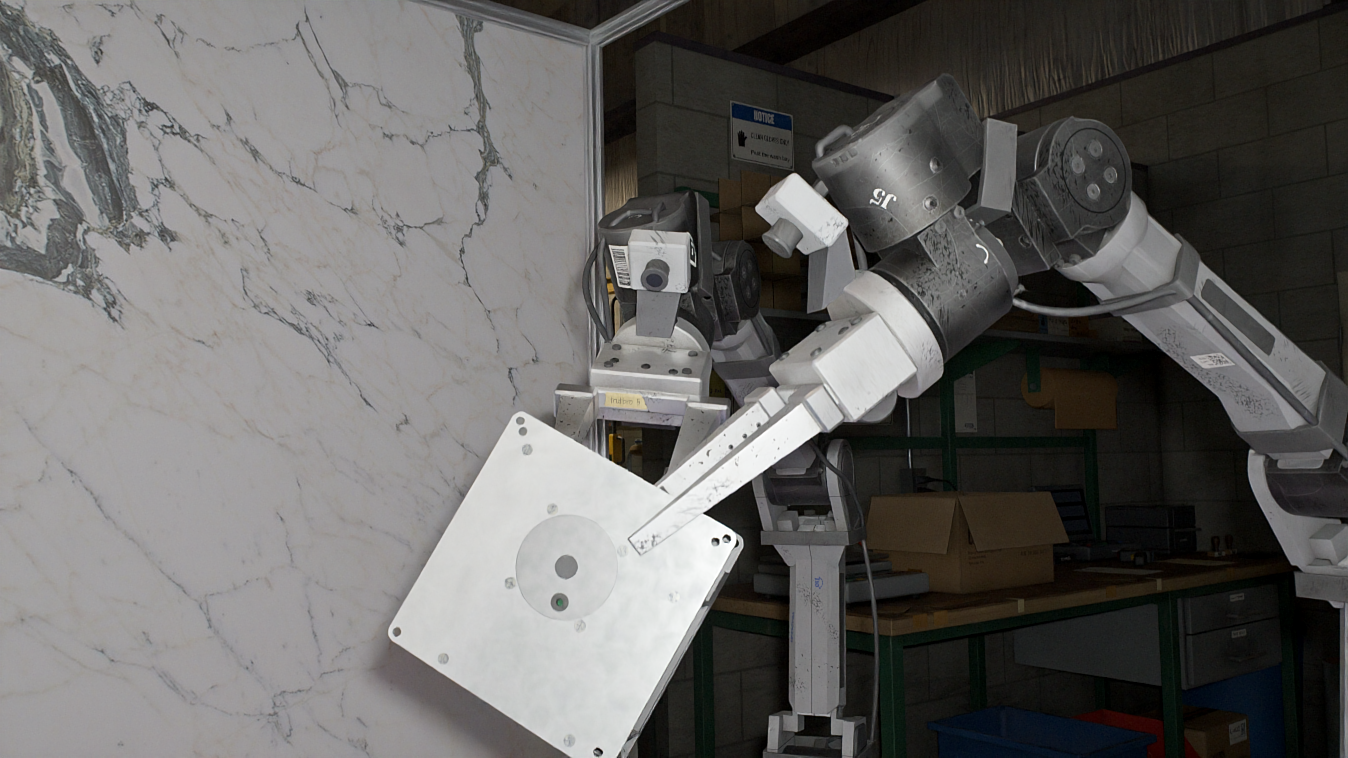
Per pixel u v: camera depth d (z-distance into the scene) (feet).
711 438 1.798
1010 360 13.100
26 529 3.277
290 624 3.756
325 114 3.957
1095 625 11.152
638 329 2.215
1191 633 10.402
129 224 3.515
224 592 3.625
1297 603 13.551
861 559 8.985
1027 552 9.628
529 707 1.589
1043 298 13.591
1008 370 13.064
